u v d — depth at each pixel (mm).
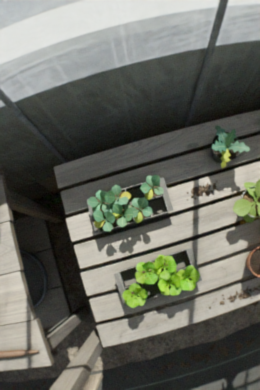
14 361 808
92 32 629
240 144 844
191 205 929
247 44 831
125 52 759
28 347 813
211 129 963
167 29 698
